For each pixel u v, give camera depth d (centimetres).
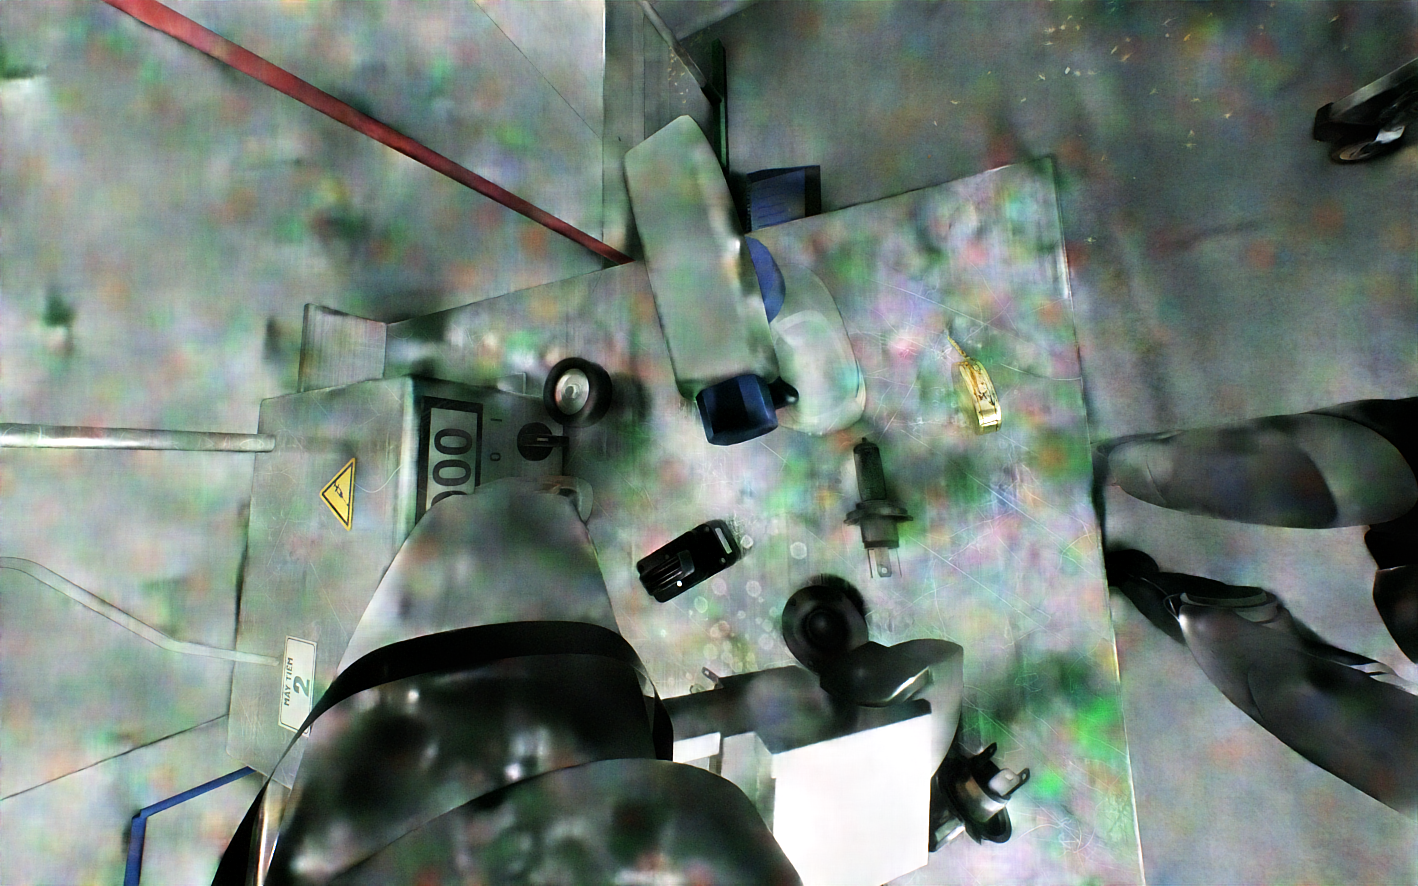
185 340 43.8
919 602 27.5
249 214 48.9
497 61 83.3
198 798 42.5
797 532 31.1
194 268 44.7
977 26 109.6
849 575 29.4
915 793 7.3
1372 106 74.0
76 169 38.5
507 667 5.1
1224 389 84.7
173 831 41.0
